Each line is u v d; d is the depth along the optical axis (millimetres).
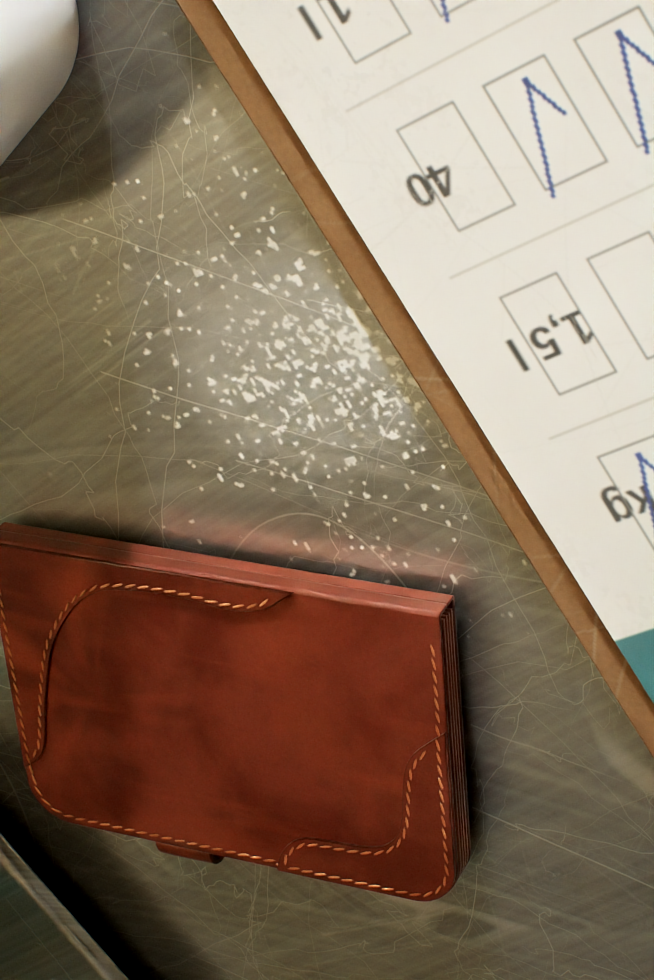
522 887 548
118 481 537
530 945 556
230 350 505
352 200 467
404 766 527
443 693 512
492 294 465
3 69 456
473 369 476
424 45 444
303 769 540
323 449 508
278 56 458
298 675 527
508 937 558
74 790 574
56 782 576
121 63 480
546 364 468
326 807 542
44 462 543
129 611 539
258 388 507
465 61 442
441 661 508
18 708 568
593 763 521
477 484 496
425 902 564
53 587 545
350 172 464
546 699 517
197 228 492
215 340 505
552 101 438
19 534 548
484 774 535
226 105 474
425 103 450
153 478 532
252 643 528
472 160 452
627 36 426
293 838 551
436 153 454
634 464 471
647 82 429
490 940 561
